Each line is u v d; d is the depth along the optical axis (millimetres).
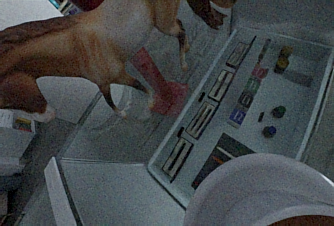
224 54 628
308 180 77
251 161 96
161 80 1038
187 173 507
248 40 624
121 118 1460
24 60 60
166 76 1447
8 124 1778
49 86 800
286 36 480
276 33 503
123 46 96
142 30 94
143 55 774
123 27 86
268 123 460
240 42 625
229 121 489
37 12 642
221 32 1412
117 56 100
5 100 56
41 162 1803
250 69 572
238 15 569
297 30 446
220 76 595
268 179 95
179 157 540
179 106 1227
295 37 471
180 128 588
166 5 95
